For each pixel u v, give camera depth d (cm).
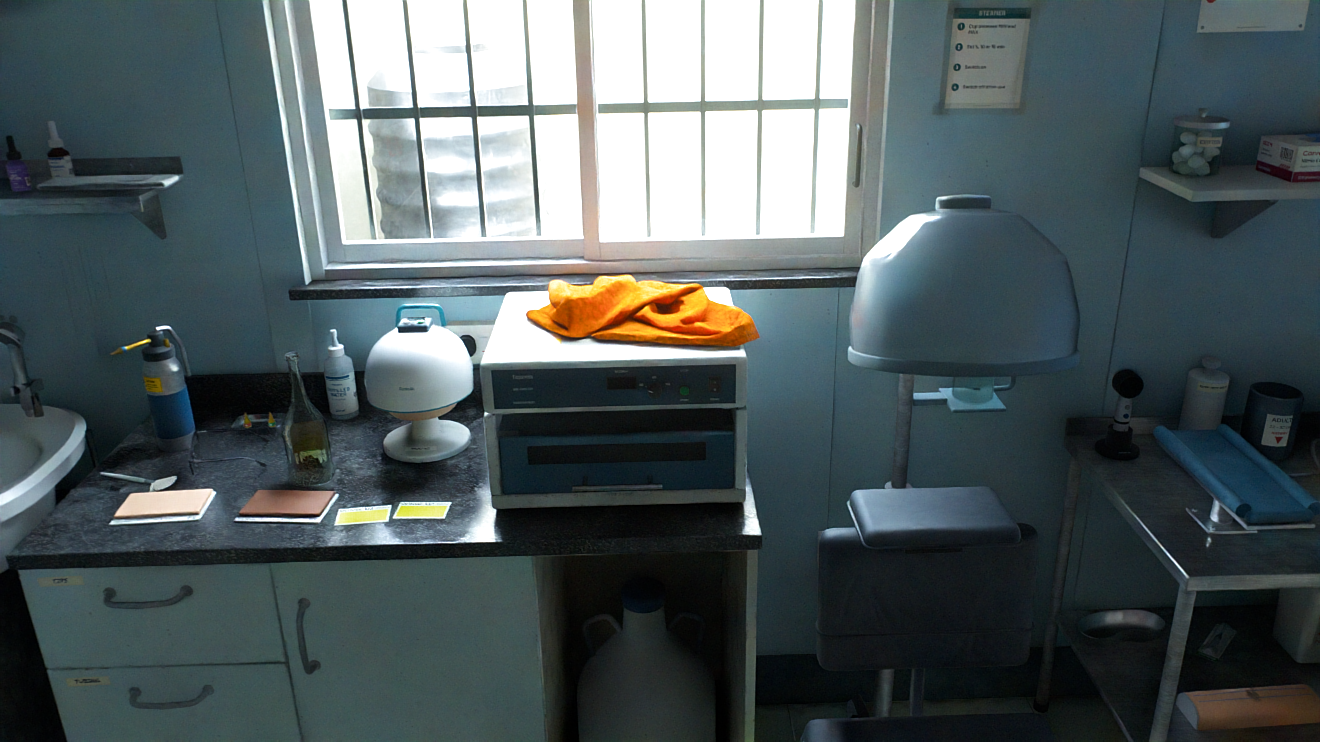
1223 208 215.4
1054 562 250.2
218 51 202.5
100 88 204.5
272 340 225.2
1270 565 184.9
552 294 187.8
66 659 182.1
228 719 187.7
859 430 235.9
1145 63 207.2
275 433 214.2
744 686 191.7
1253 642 237.3
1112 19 204.0
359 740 190.1
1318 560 186.1
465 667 184.6
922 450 238.2
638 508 183.4
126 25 200.3
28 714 209.6
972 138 212.0
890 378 231.4
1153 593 254.1
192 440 202.3
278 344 225.1
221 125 207.7
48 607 178.0
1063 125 211.4
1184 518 200.2
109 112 206.3
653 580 215.7
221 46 202.1
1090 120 211.2
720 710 261.5
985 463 239.8
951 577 181.5
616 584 247.5
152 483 194.0
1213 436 206.5
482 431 213.4
